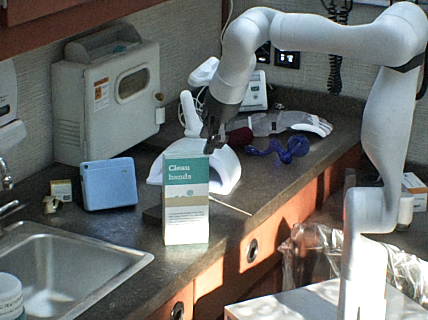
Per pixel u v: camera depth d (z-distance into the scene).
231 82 2.018
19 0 1.871
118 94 2.636
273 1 3.273
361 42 1.765
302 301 2.277
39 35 1.981
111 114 2.635
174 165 2.281
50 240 2.379
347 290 2.078
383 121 1.858
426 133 3.167
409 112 1.860
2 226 2.302
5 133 2.267
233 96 2.044
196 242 2.359
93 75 2.527
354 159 3.235
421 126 3.167
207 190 2.318
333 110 3.271
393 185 1.958
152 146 2.897
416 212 2.983
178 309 2.251
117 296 2.113
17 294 1.648
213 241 2.370
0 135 2.252
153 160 2.848
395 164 1.919
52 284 2.406
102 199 2.497
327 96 3.266
